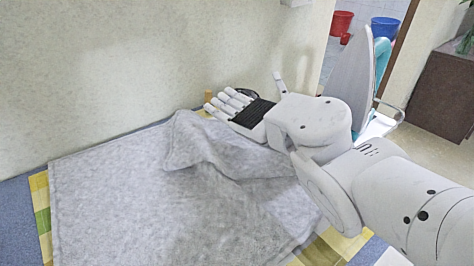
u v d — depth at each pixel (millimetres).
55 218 390
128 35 492
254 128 426
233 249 352
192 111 596
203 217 392
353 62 486
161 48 545
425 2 1489
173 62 578
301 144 328
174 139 512
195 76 633
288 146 424
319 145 314
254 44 702
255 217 374
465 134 1687
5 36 386
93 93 504
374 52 465
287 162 462
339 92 534
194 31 573
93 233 371
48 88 453
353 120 532
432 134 1835
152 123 622
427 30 1530
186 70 609
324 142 305
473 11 1841
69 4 415
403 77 1730
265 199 418
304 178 315
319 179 273
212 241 361
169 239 364
